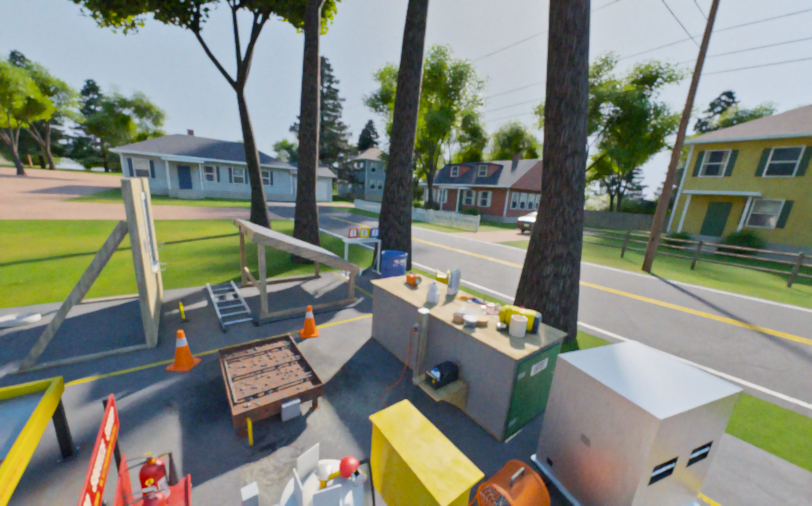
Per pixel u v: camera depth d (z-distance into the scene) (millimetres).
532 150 44421
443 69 22432
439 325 3319
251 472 2329
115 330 4293
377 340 4478
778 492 2467
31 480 2159
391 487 1278
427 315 3316
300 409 3021
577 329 5013
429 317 3446
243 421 2557
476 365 2934
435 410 3136
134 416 2792
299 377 3134
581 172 4487
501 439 2789
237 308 5316
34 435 1841
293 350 3612
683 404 1686
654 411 1610
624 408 1724
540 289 4823
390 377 3641
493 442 2775
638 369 2020
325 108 41659
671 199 47349
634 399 1700
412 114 7961
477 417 2988
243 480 2264
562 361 2107
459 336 3085
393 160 8074
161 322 4619
